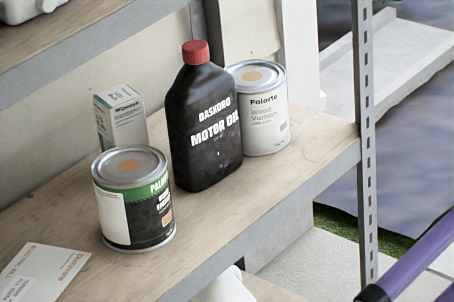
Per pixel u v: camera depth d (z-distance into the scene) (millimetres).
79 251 1669
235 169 1811
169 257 1644
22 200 1799
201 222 1708
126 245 1652
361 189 1972
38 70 1278
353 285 2381
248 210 1724
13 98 1261
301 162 1821
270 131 1827
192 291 1626
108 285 1603
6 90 1250
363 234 2021
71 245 1689
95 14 1340
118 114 1789
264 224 1720
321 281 2401
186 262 1631
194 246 1660
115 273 1624
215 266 1653
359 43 1776
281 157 1838
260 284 2251
